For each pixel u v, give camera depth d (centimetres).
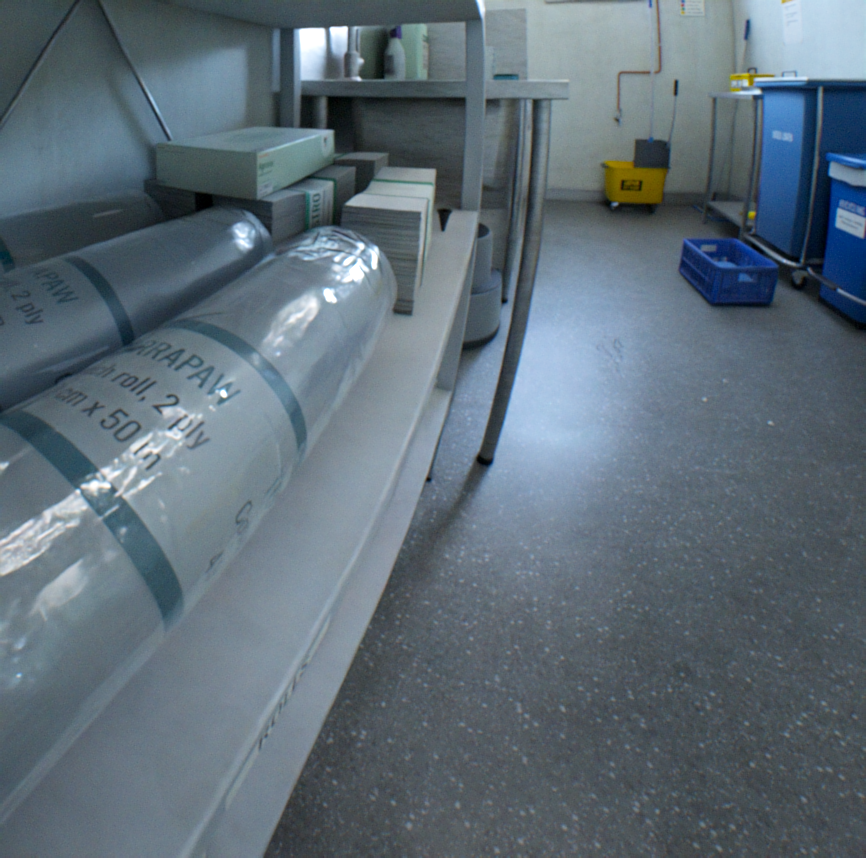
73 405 14.1
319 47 112.8
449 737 23.9
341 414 26.3
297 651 10.2
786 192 114.5
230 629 11.4
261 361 19.0
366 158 71.5
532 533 53.9
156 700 8.2
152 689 8.6
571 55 290.0
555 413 86.8
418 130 92.0
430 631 39.8
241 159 46.4
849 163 80.2
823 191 97.2
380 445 22.8
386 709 29.0
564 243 207.5
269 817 12.5
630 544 43.6
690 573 33.6
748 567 29.7
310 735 18.7
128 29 61.8
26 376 19.9
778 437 49.6
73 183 54.0
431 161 90.6
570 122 290.7
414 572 52.0
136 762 6.0
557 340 120.7
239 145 51.1
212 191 48.3
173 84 70.0
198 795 5.2
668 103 246.2
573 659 28.9
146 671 9.3
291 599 12.8
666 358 93.6
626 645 27.8
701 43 230.1
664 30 247.1
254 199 45.7
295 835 16.1
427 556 55.0
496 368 113.0
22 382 19.6
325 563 14.6
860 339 62.4
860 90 87.6
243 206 47.3
